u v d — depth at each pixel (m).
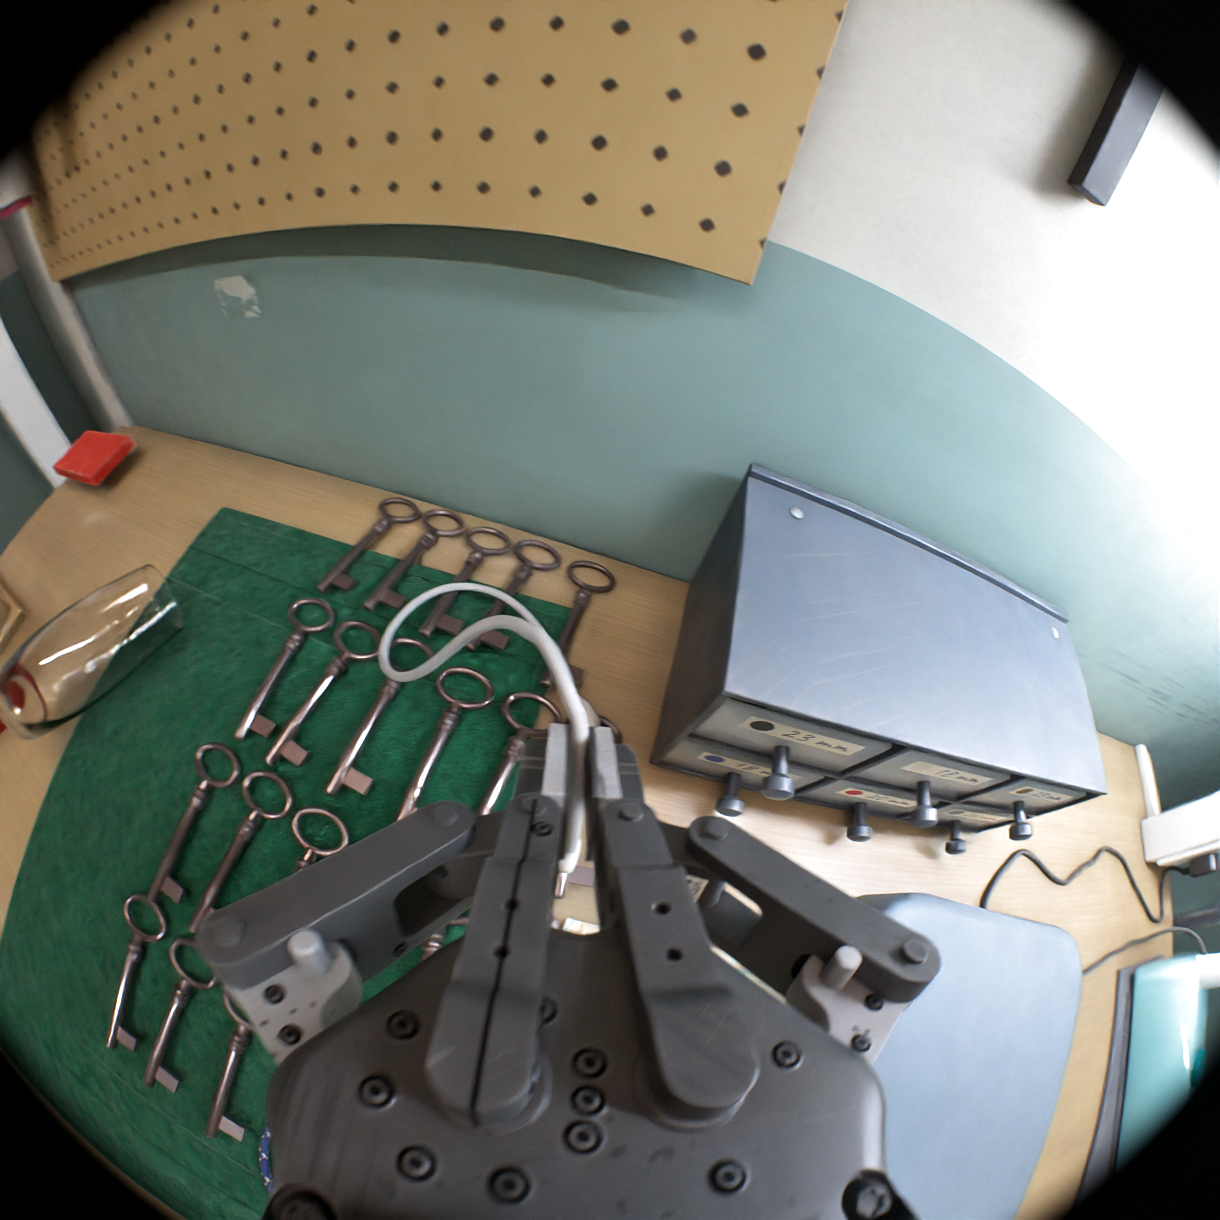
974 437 0.184
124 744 0.185
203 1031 0.113
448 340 0.226
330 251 0.183
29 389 0.464
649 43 0.081
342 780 0.209
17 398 0.437
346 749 0.217
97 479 0.267
